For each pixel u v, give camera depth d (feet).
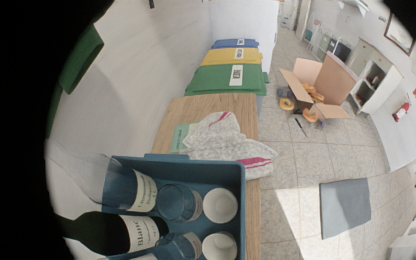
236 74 1.618
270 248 1.894
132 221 0.441
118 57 0.416
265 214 2.198
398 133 1.873
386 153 2.529
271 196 2.350
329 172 2.554
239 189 0.936
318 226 2.036
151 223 0.599
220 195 0.855
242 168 0.486
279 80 3.985
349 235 1.830
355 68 2.756
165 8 0.581
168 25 0.843
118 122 0.637
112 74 0.434
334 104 2.966
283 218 2.156
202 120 1.208
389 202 1.984
